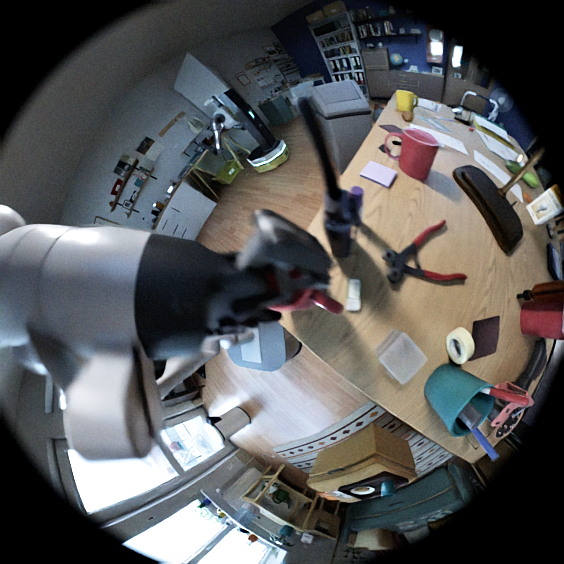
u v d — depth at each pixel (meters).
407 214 0.150
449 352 0.065
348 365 0.169
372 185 0.191
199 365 0.351
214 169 1.890
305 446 0.587
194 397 1.311
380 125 0.161
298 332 0.226
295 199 1.172
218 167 1.910
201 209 1.784
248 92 0.945
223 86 0.457
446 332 0.083
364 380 0.147
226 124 0.805
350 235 0.130
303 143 1.291
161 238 0.051
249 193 1.553
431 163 0.073
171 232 1.637
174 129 0.922
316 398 0.734
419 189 0.129
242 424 0.831
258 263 0.068
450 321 0.082
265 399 0.928
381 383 0.129
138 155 0.836
